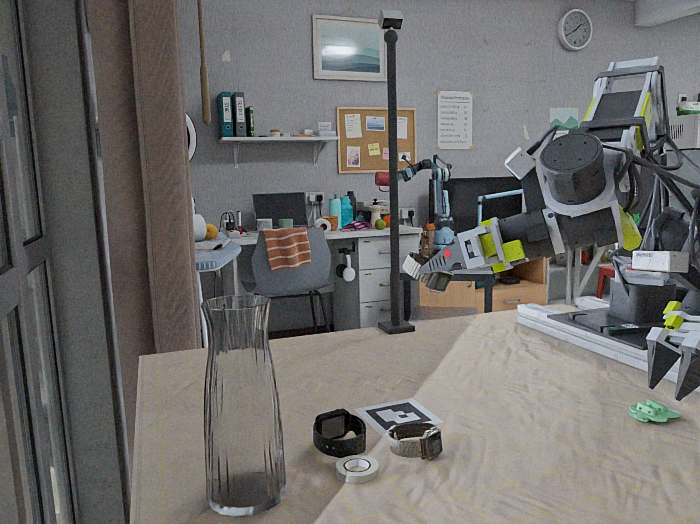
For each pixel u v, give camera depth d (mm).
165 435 720
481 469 615
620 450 646
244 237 3055
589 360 955
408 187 3842
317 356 1021
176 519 540
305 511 547
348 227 3308
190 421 760
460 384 865
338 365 969
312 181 3609
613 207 594
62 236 1348
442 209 2911
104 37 1170
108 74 1179
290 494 577
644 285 962
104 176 1224
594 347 993
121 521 1485
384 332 1164
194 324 1281
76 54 1308
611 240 617
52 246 1344
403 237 3264
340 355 1023
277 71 3443
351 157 3661
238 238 3013
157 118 1183
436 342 1084
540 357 978
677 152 751
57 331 1330
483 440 682
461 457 642
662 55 4436
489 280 2692
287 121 3504
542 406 775
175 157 1211
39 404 875
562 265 4193
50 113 1306
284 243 2837
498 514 533
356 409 783
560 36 4068
